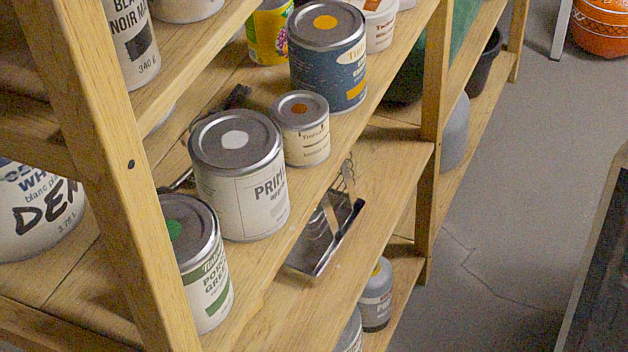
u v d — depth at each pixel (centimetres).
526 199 216.3
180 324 73.2
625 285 118.0
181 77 62.4
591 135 232.7
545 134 233.9
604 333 129.0
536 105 243.1
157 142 109.8
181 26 66.6
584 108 241.1
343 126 110.3
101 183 58.0
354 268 140.3
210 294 84.0
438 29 142.2
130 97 60.4
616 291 120.0
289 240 96.4
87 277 93.8
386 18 116.5
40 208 92.8
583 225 209.0
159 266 66.4
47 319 90.0
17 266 95.5
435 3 131.2
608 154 226.9
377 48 120.6
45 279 93.9
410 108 169.5
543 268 199.8
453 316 191.1
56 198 94.4
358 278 138.7
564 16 246.0
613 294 120.8
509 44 241.2
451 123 198.0
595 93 245.7
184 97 116.3
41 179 91.1
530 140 232.4
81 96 51.5
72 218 98.6
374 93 114.9
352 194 141.5
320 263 139.1
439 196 202.5
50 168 59.9
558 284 196.2
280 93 115.9
